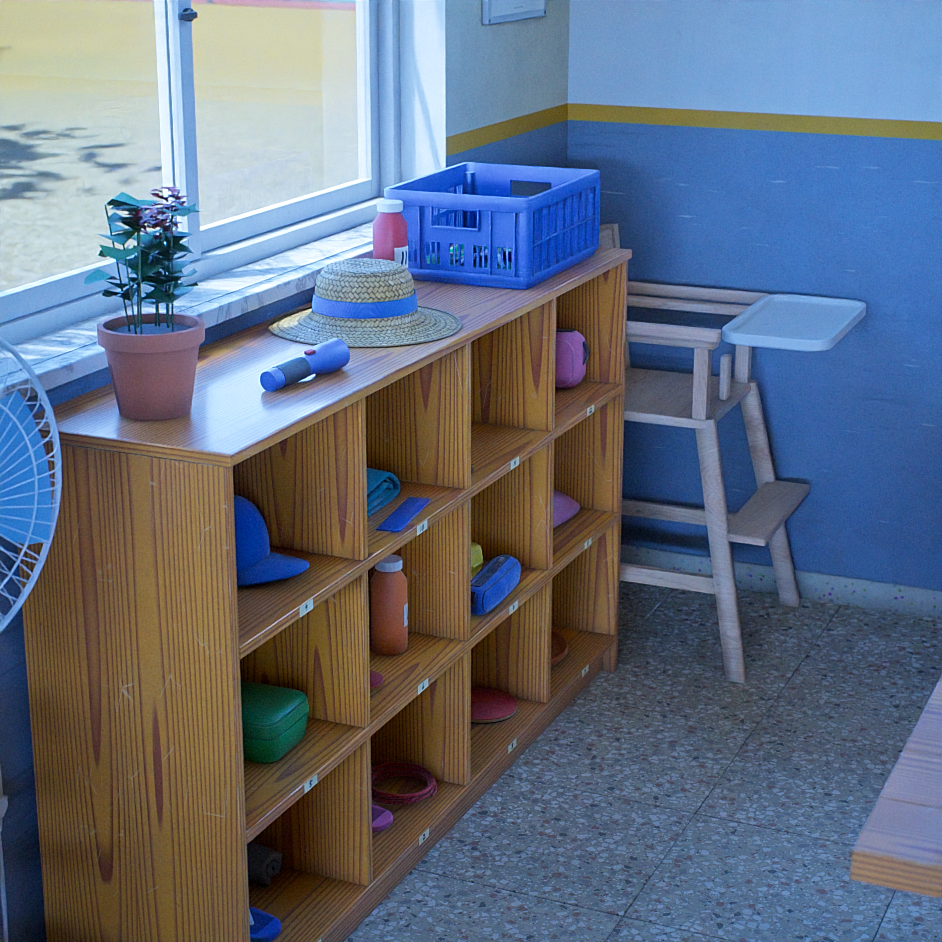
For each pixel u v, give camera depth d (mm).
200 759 2657
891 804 1982
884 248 4287
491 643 3803
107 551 2624
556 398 3854
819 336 3982
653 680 4122
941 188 4200
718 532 4082
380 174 3931
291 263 3420
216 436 2576
